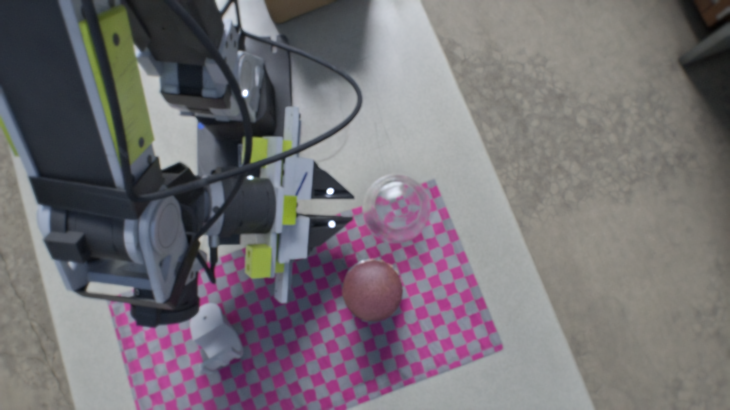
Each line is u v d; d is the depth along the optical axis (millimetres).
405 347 544
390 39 607
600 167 1445
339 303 553
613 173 1441
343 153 583
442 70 600
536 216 1423
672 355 1352
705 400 1331
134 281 339
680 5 1530
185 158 585
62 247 278
